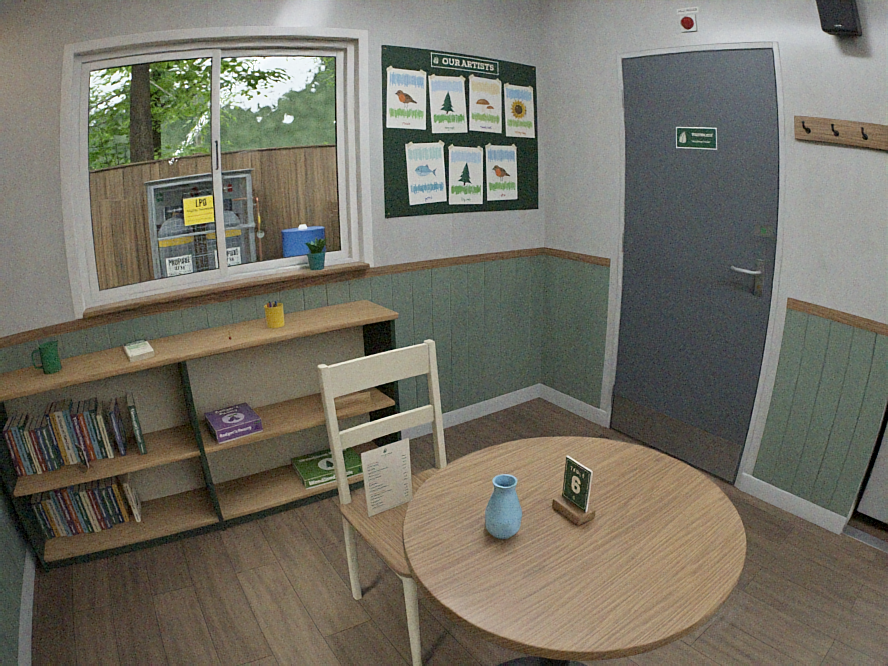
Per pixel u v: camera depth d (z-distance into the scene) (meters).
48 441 1.548
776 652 1.176
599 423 2.856
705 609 0.643
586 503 0.887
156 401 1.947
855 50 1.215
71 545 1.605
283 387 2.277
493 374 2.992
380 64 2.142
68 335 1.673
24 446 1.491
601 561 0.789
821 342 1.678
